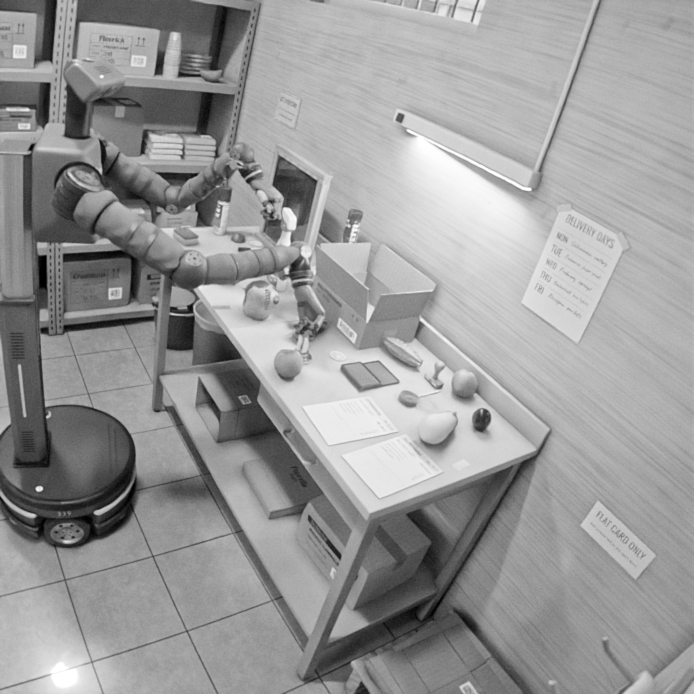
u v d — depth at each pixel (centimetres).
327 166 221.5
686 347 117.7
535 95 140.0
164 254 126.2
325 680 173.6
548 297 147.3
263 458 217.6
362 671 163.3
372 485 127.3
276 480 209.6
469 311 171.7
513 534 167.6
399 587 187.0
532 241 149.1
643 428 129.0
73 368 271.9
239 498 203.4
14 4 222.0
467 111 160.0
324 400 150.0
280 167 214.8
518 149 147.8
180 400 240.0
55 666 152.6
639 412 129.5
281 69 240.1
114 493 188.2
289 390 149.9
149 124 296.3
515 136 147.8
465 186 165.6
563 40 129.6
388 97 186.8
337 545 174.5
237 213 292.3
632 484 132.9
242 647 176.7
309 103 225.8
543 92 137.8
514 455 149.7
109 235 124.8
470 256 168.2
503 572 172.5
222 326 171.4
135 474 205.1
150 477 228.2
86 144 132.3
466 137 160.8
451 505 189.0
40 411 174.8
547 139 138.2
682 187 112.7
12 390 164.6
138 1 253.0
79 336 294.8
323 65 214.4
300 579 180.6
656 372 124.6
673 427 122.4
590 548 144.9
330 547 177.7
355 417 146.6
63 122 231.0
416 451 141.0
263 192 160.8
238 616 186.2
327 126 217.9
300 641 183.9
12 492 172.7
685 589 122.1
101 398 259.6
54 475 183.0
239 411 220.1
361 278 202.1
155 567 193.6
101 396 260.7
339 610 149.8
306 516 186.1
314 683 171.9
